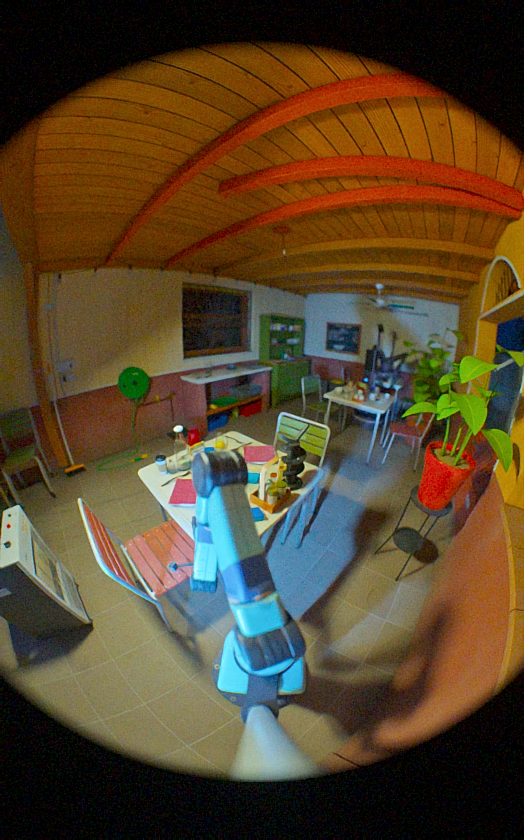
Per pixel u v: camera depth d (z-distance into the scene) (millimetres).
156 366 2832
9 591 307
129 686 379
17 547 442
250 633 259
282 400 4525
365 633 770
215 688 497
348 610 950
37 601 417
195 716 305
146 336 2597
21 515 627
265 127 372
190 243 1901
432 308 3183
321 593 1101
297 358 4904
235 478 426
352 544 1468
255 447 1427
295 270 2946
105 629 678
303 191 967
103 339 2173
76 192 564
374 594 1023
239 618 277
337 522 1709
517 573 238
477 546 629
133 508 1755
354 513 1792
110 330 2207
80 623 588
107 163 449
